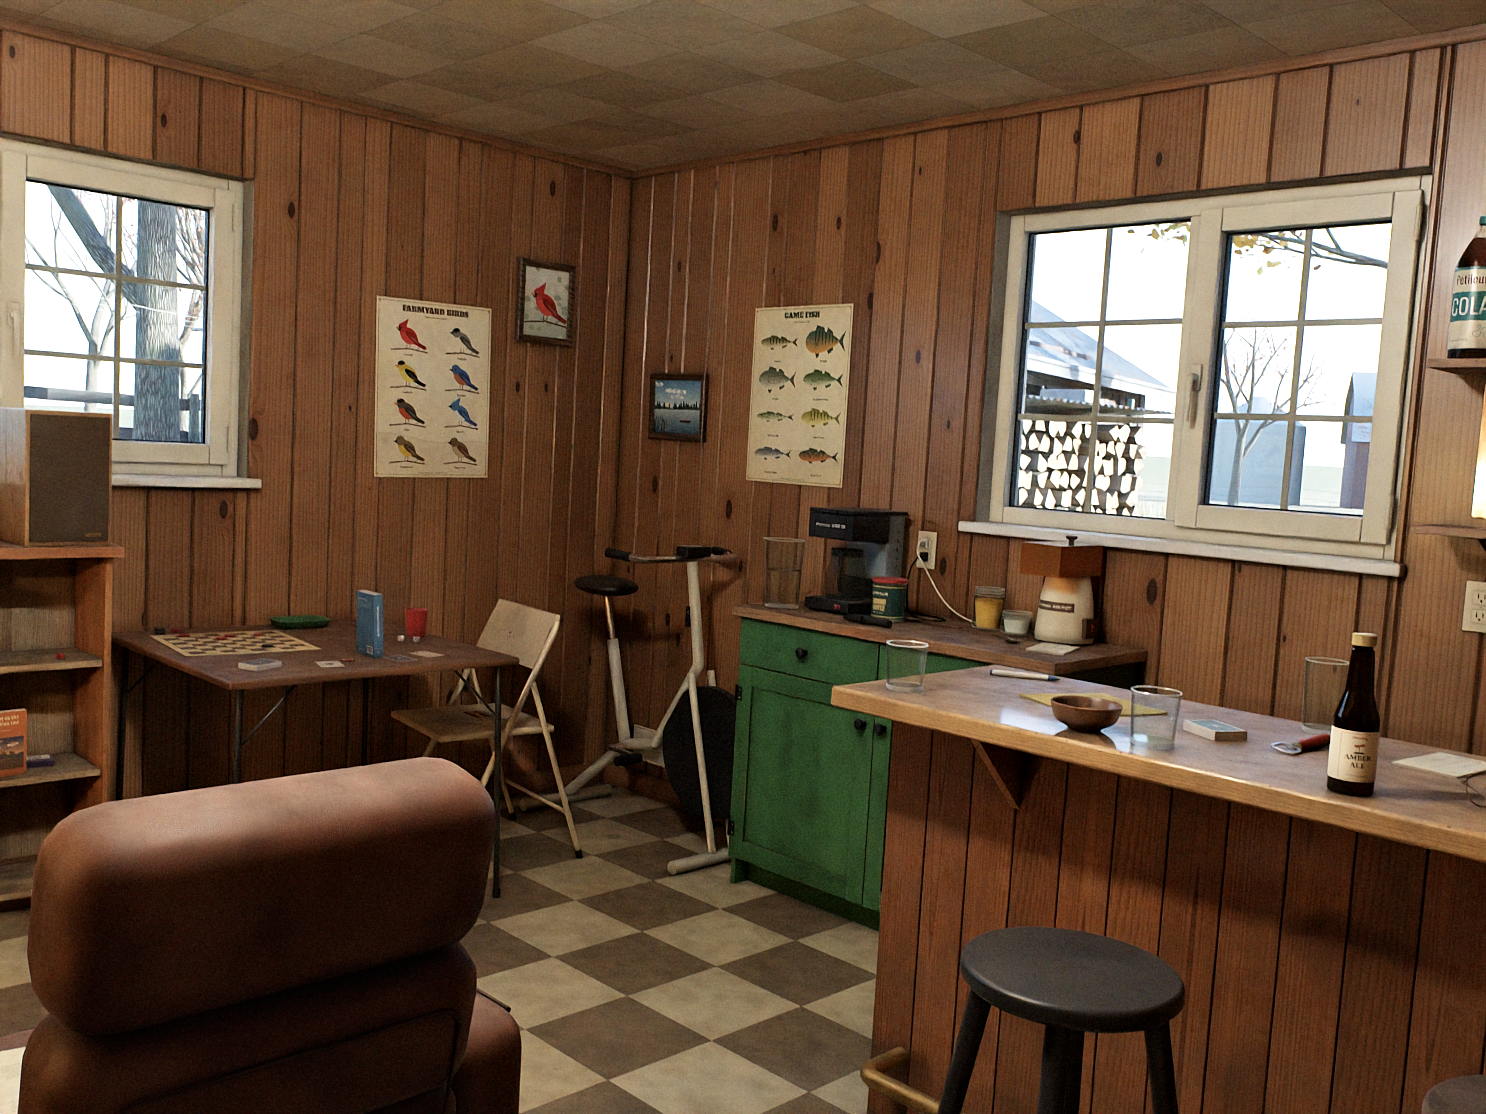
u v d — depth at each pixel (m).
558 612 4.993
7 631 3.646
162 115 3.804
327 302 4.217
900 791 2.608
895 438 4.147
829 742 3.786
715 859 4.254
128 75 3.729
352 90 4.053
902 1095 2.444
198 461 4.038
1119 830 2.264
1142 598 3.545
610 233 4.985
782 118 4.098
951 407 3.984
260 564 4.148
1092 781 2.300
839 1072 2.892
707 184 4.734
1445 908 1.894
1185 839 2.178
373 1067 1.478
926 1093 2.577
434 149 4.427
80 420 3.483
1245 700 3.346
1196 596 3.434
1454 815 1.785
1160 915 2.214
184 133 3.853
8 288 3.624
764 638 3.955
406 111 4.283
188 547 3.984
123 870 1.228
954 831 2.515
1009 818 2.425
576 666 5.080
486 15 3.250
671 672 4.929
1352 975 1.989
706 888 4.042
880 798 3.644
